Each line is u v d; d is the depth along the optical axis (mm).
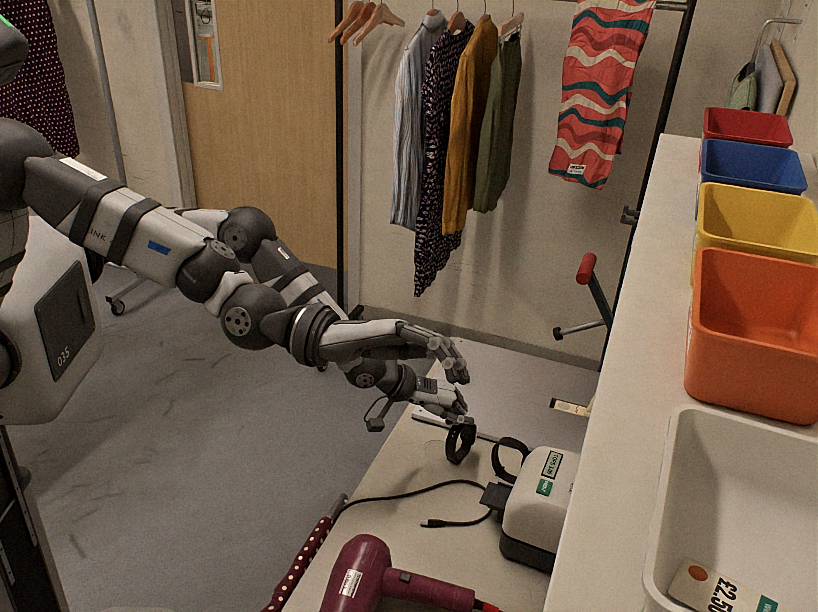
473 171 2514
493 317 3122
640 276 746
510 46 2234
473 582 1062
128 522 2259
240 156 3300
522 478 1081
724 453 475
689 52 2349
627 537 437
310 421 2723
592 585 405
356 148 2953
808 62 1419
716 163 966
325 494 2399
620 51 2136
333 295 3492
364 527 1143
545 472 1076
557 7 2430
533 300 3007
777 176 943
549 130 2638
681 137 1204
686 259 788
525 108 2632
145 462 2493
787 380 519
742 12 2244
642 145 2542
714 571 413
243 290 706
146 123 3316
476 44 2188
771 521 451
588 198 2707
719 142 954
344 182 3159
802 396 522
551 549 1047
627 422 534
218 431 2650
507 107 2359
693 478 481
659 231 852
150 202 725
